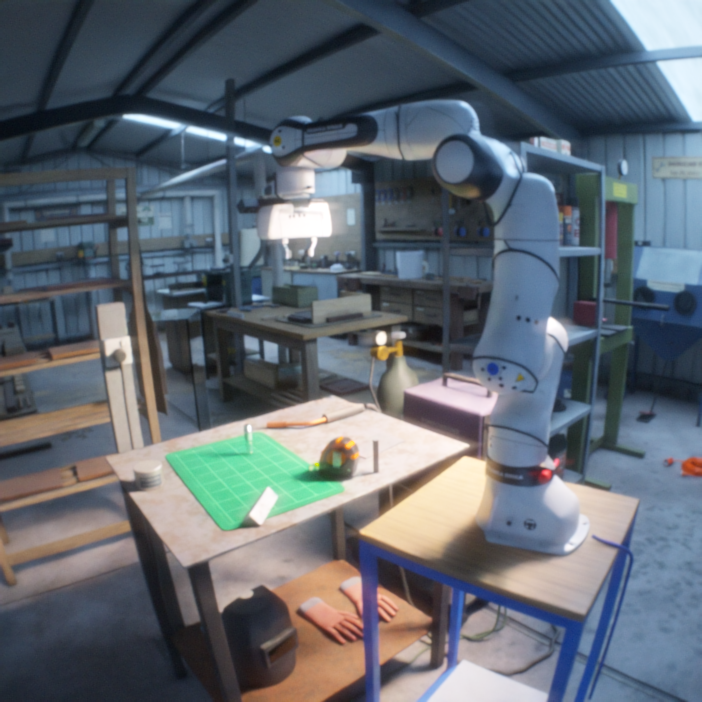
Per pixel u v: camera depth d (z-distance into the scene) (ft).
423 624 4.900
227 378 14.102
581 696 3.576
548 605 2.263
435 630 4.872
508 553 2.723
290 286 14.973
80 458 10.357
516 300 2.584
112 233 7.519
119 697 4.324
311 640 4.691
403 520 3.137
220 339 13.877
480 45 10.227
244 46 11.501
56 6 6.842
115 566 6.694
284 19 10.014
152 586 4.424
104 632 5.302
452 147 2.480
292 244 26.615
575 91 11.714
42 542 7.060
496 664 4.979
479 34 9.743
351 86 13.733
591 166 7.127
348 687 4.761
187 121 15.640
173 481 3.780
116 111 13.962
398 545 2.867
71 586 6.094
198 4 8.728
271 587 6.487
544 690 4.507
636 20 7.718
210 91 14.783
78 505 8.352
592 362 8.261
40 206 20.700
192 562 2.769
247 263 27.344
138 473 3.574
